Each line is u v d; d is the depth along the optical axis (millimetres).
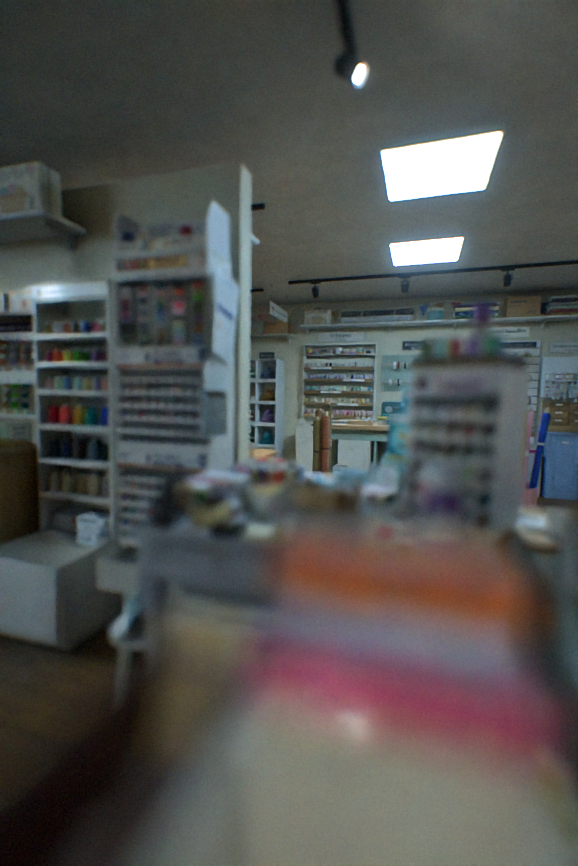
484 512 1187
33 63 1754
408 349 5725
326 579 342
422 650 312
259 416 6236
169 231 1813
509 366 1207
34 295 2140
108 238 2236
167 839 255
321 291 5393
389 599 328
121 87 1873
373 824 264
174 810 286
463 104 1942
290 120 2068
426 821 257
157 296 1860
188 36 1603
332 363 5972
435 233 3444
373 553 344
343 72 1554
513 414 1239
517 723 264
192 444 1851
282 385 6224
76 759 346
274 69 1752
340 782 275
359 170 2508
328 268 4421
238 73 1777
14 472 2141
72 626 1882
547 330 5232
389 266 4323
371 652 309
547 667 1082
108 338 2028
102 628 2066
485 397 1224
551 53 1659
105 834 350
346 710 290
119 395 2108
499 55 1669
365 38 1597
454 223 3244
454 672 292
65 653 1868
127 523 1960
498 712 268
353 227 3345
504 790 252
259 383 6182
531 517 1581
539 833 286
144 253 1822
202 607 1340
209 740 334
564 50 1646
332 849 265
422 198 2847
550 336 5227
